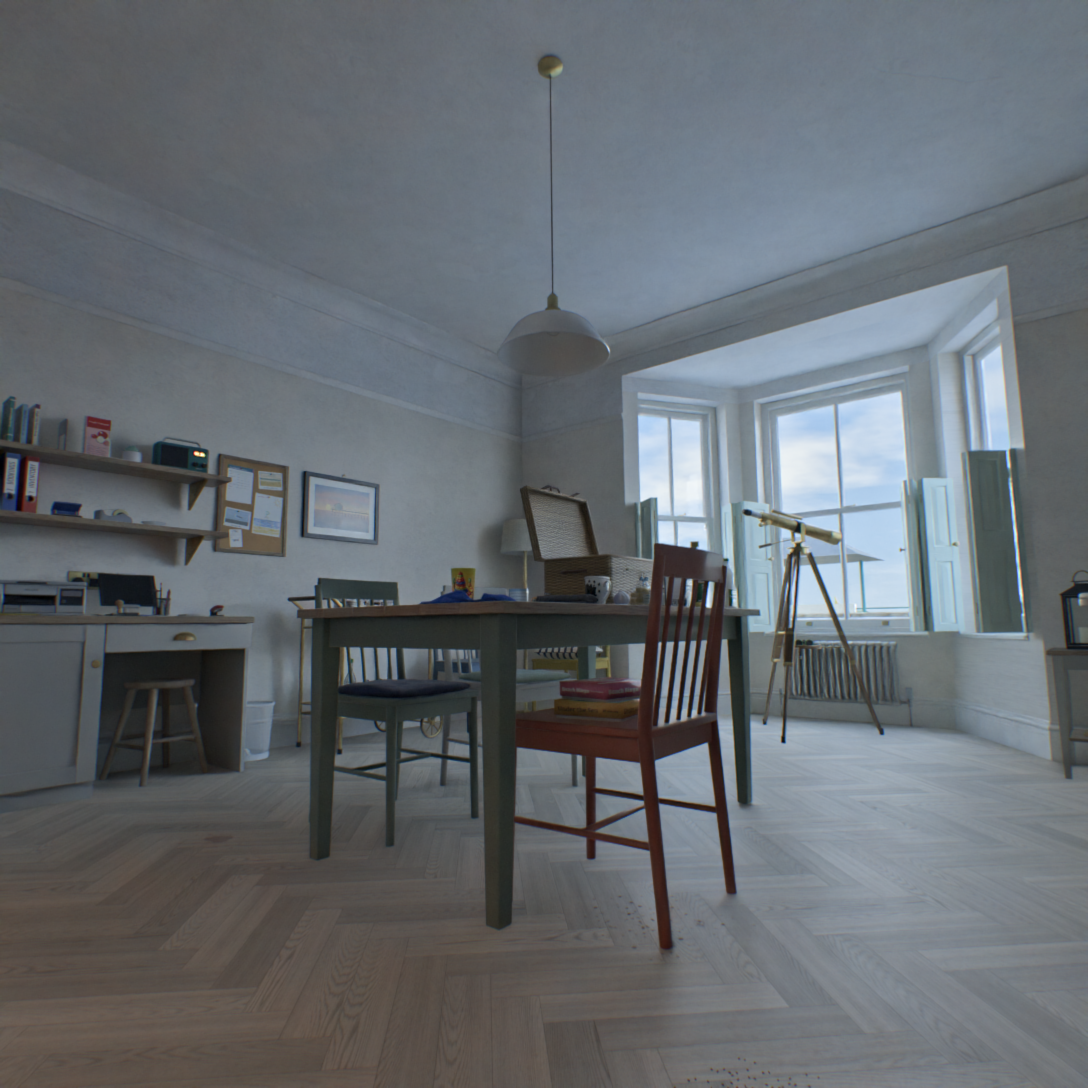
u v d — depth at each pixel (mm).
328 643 2105
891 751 3661
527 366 2719
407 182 3395
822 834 2234
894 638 4711
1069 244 3530
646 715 1528
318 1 2409
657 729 1555
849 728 4472
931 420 4682
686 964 1388
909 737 4101
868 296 4154
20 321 3192
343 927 1574
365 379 4688
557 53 2638
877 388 5115
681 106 2913
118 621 2902
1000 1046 1111
